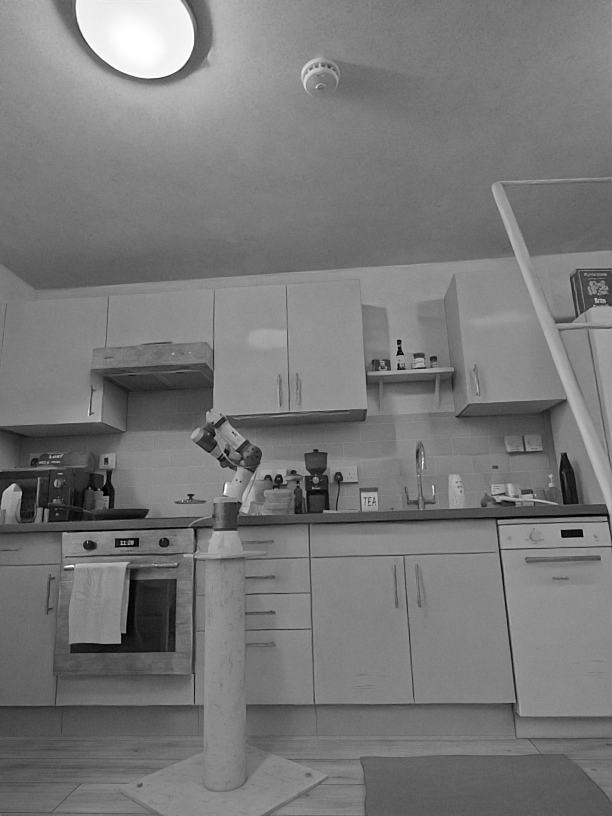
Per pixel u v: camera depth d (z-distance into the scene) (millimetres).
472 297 2677
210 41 1634
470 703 2089
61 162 2146
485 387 2566
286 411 2625
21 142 2030
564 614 2063
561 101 1914
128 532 2252
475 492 2761
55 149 2072
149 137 2025
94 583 2152
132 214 2513
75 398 2737
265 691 2103
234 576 1850
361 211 2548
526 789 1651
